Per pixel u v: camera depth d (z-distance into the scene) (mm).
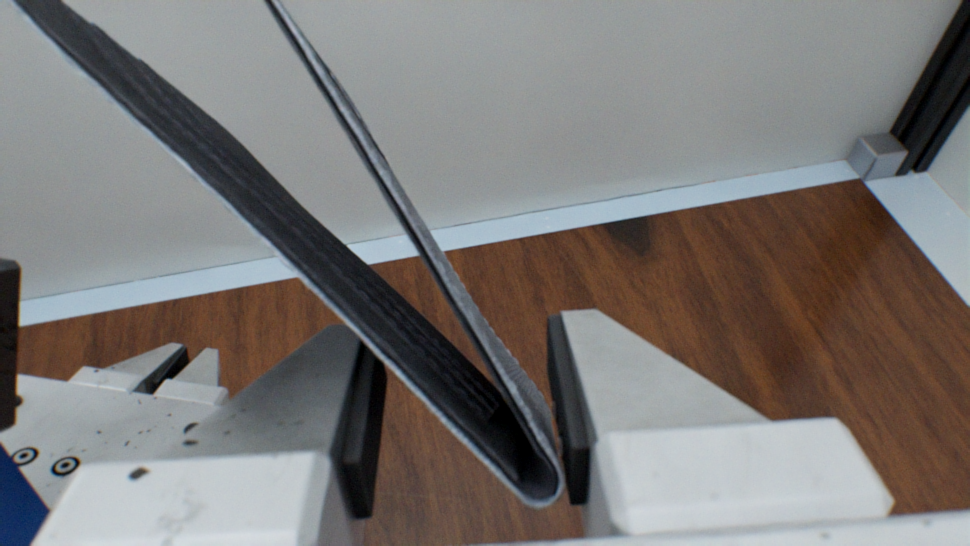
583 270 481
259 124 406
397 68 399
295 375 85
